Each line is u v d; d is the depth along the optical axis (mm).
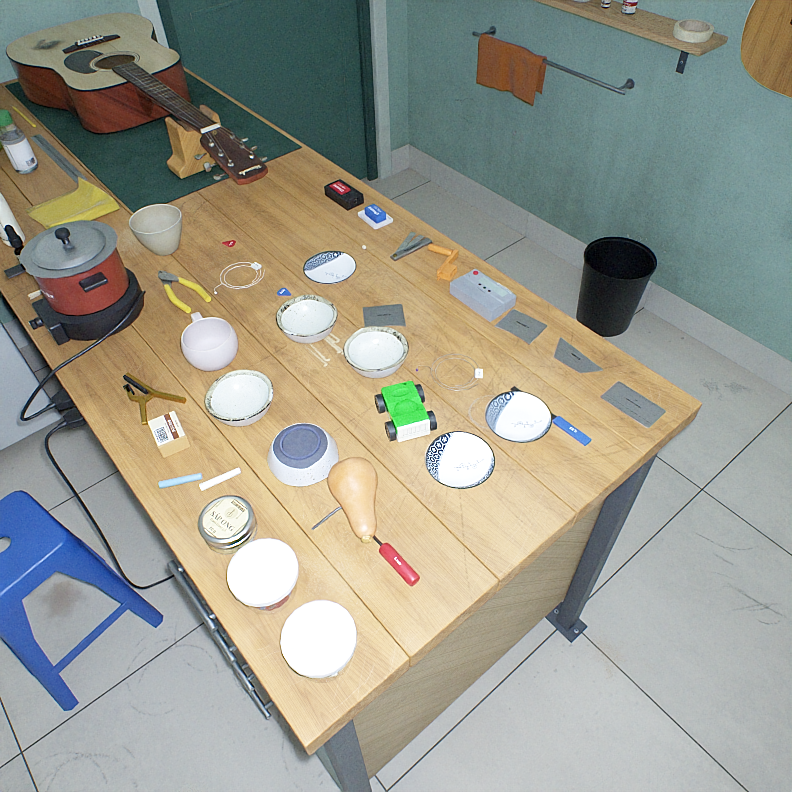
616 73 2035
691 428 2048
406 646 768
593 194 2347
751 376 2187
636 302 2219
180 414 1013
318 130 2728
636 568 1742
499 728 1491
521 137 2477
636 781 1413
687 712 1503
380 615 793
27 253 1058
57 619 1688
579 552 1360
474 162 2752
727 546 1778
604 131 2177
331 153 2842
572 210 2462
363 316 1149
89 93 1539
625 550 1778
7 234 1227
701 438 2022
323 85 2617
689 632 1625
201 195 1429
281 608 802
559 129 2318
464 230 2778
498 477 921
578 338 1102
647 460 978
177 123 1405
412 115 2913
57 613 1698
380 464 941
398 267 1241
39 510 1383
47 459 2031
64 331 1099
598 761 1441
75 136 1616
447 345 1099
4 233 1288
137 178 1474
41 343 1127
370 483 861
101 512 1899
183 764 1457
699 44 1690
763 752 1443
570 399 1015
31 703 1551
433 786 1418
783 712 1496
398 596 809
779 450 1984
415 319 1144
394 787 1418
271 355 1094
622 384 1029
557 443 958
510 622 1318
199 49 2213
